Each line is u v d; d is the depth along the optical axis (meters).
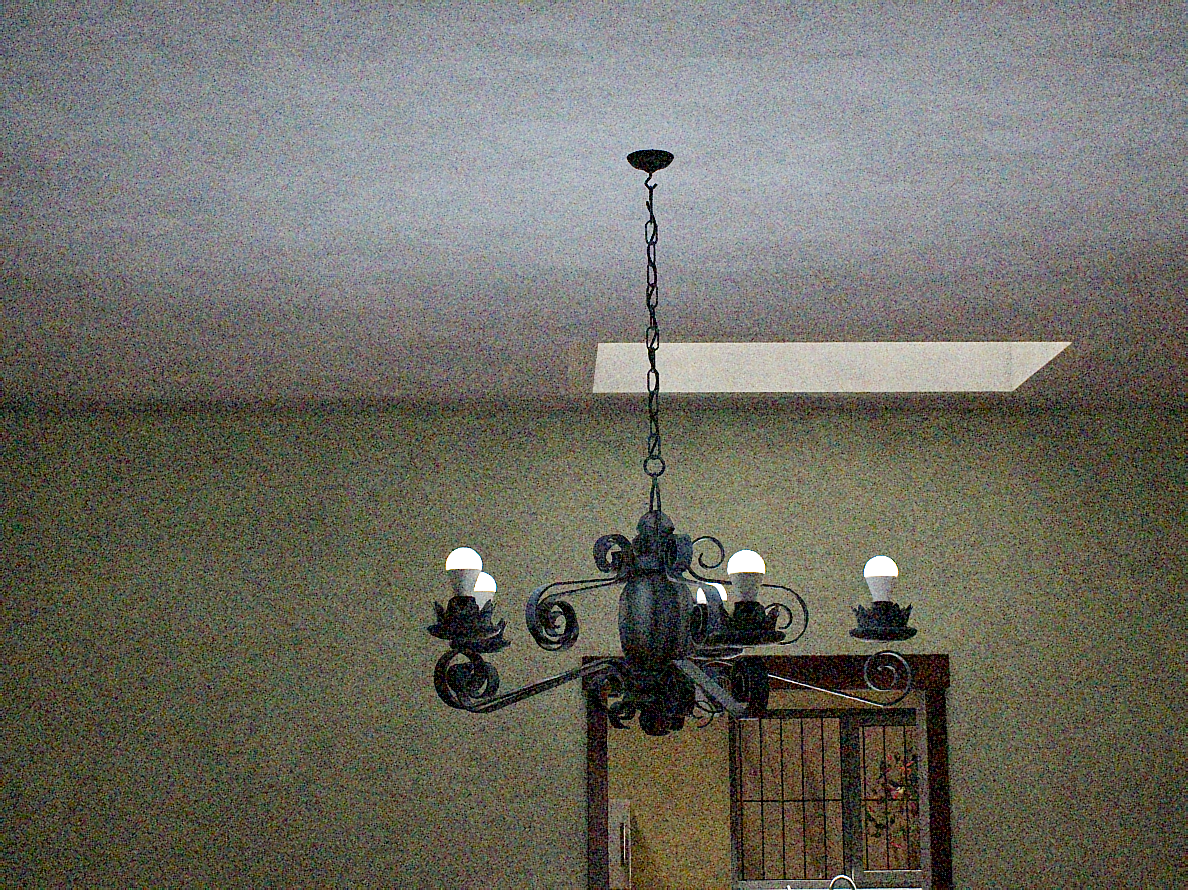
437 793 5.994
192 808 5.968
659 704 3.431
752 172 3.746
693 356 5.934
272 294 4.671
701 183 3.813
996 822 6.022
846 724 11.252
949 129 3.502
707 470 6.183
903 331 5.122
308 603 6.082
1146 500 6.202
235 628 6.063
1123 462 6.221
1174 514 6.197
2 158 3.624
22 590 6.066
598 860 5.957
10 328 5.005
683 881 10.959
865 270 4.491
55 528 6.101
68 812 5.957
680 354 5.934
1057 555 6.166
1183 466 6.224
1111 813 6.035
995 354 5.958
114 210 3.964
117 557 6.091
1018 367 5.860
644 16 2.965
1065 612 6.136
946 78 3.243
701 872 10.970
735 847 11.120
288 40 3.051
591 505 6.155
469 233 4.155
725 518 6.159
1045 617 6.132
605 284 4.601
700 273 4.506
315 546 6.112
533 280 4.558
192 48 3.081
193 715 6.015
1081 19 2.991
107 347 5.237
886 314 4.928
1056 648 6.116
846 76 3.230
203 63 3.147
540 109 3.379
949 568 6.150
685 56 3.133
